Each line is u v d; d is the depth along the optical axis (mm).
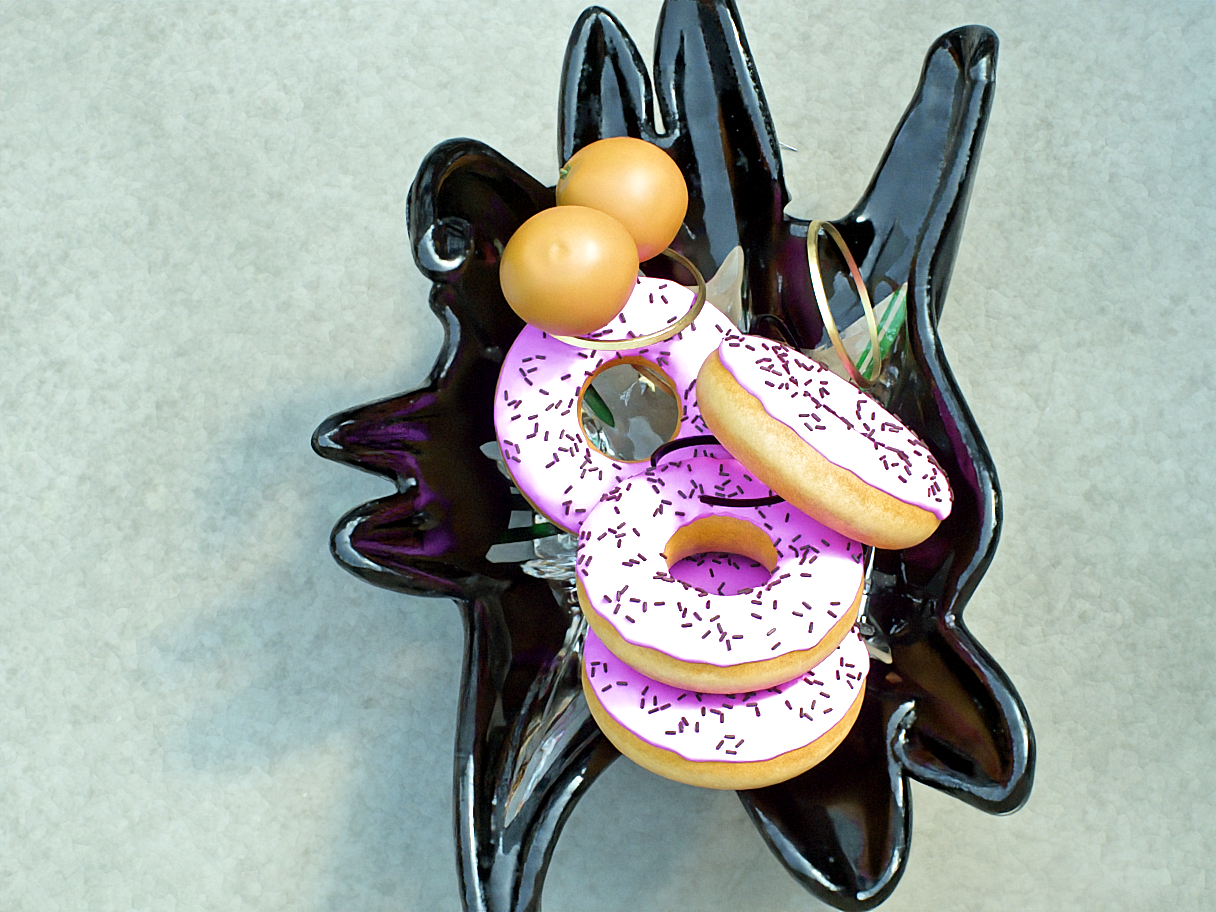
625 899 1028
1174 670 1040
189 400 1104
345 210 1126
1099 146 1110
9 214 1137
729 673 905
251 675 1066
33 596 1083
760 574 972
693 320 987
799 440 902
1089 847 1021
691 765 919
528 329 998
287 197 1129
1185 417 1071
